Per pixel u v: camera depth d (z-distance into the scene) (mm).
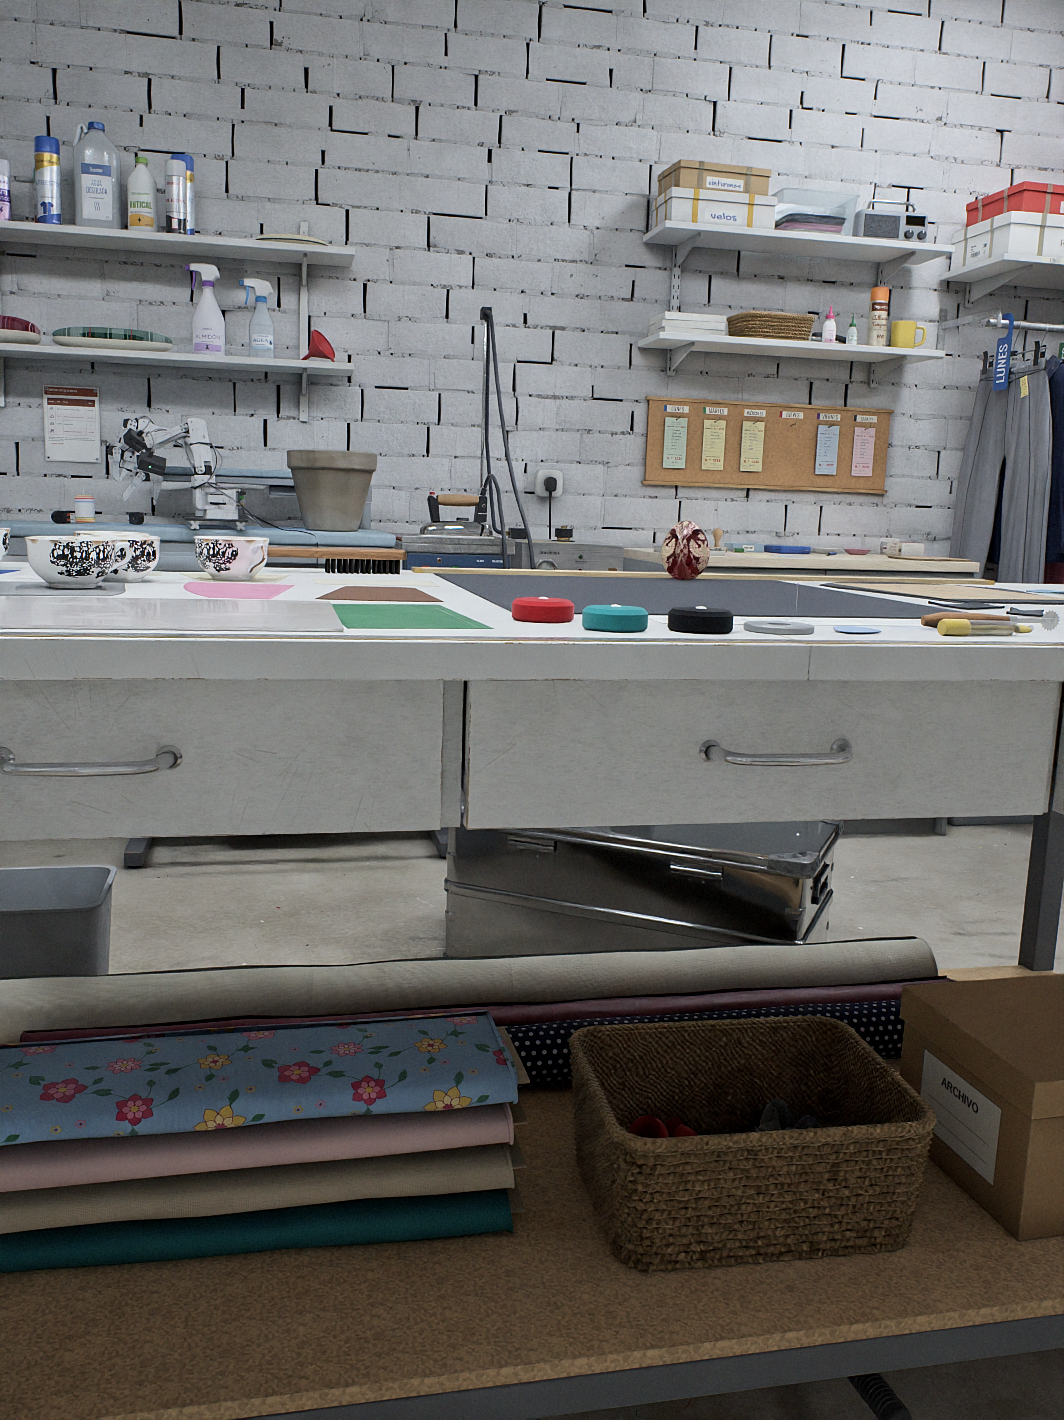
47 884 2100
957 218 3932
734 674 987
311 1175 1262
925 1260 1297
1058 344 4088
